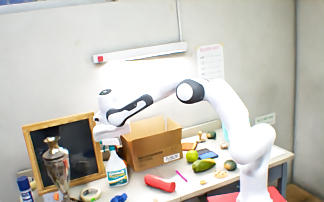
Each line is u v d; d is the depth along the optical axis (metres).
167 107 2.004
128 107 1.344
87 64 1.727
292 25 2.282
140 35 1.815
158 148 1.732
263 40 2.199
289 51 2.329
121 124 1.393
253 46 2.175
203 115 2.136
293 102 2.475
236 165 1.611
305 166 2.512
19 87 1.604
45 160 1.250
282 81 2.370
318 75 2.201
